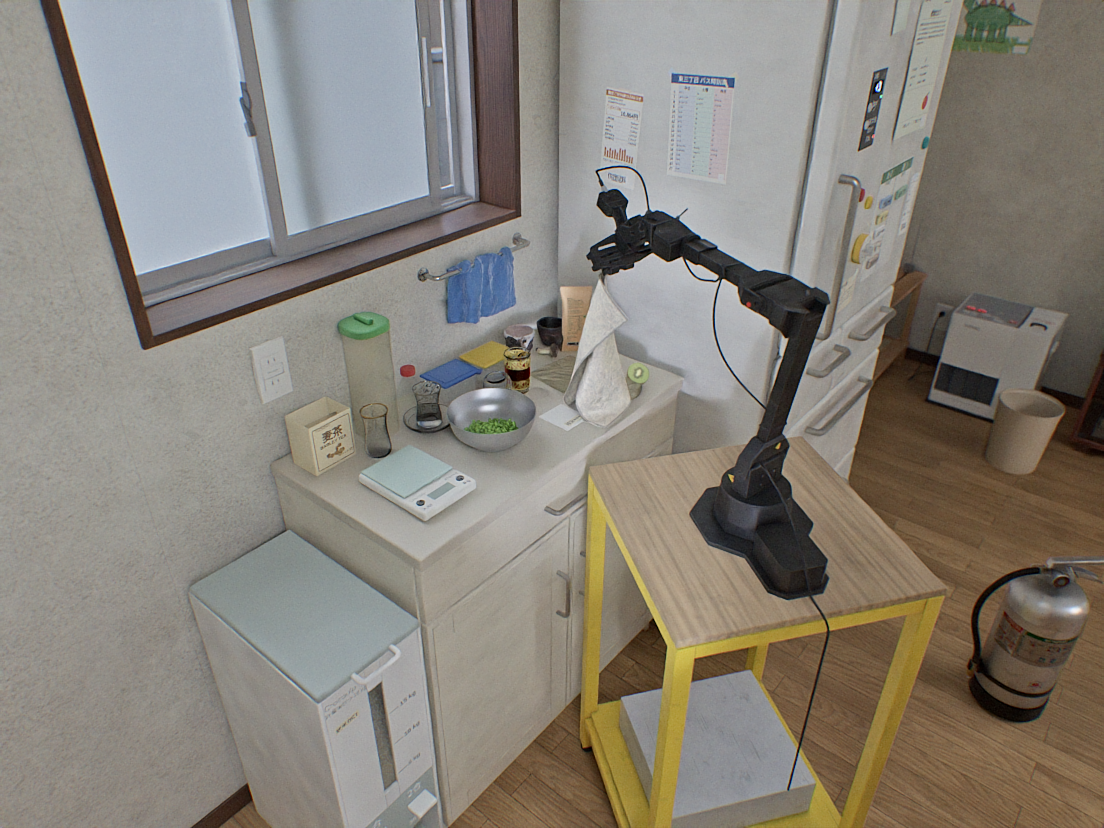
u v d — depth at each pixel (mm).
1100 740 2056
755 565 1338
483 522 1468
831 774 1969
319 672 1313
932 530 2770
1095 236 3181
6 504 1244
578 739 2051
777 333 1788
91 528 1366
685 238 1346
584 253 2027
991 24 3122
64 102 1123
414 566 1381
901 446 3218
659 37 1663
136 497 1412
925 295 3699
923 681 2214
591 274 2040
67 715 1451
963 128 3327
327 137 1600
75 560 1363
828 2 1434
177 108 1380
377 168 1720
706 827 1656
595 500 1604
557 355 2013
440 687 1557
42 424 1246
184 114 1393
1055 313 3299
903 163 1864
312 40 1505
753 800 1648
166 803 1706
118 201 1357
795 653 2297
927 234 3586
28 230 1141
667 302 1921
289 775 1549
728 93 1614
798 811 1717
